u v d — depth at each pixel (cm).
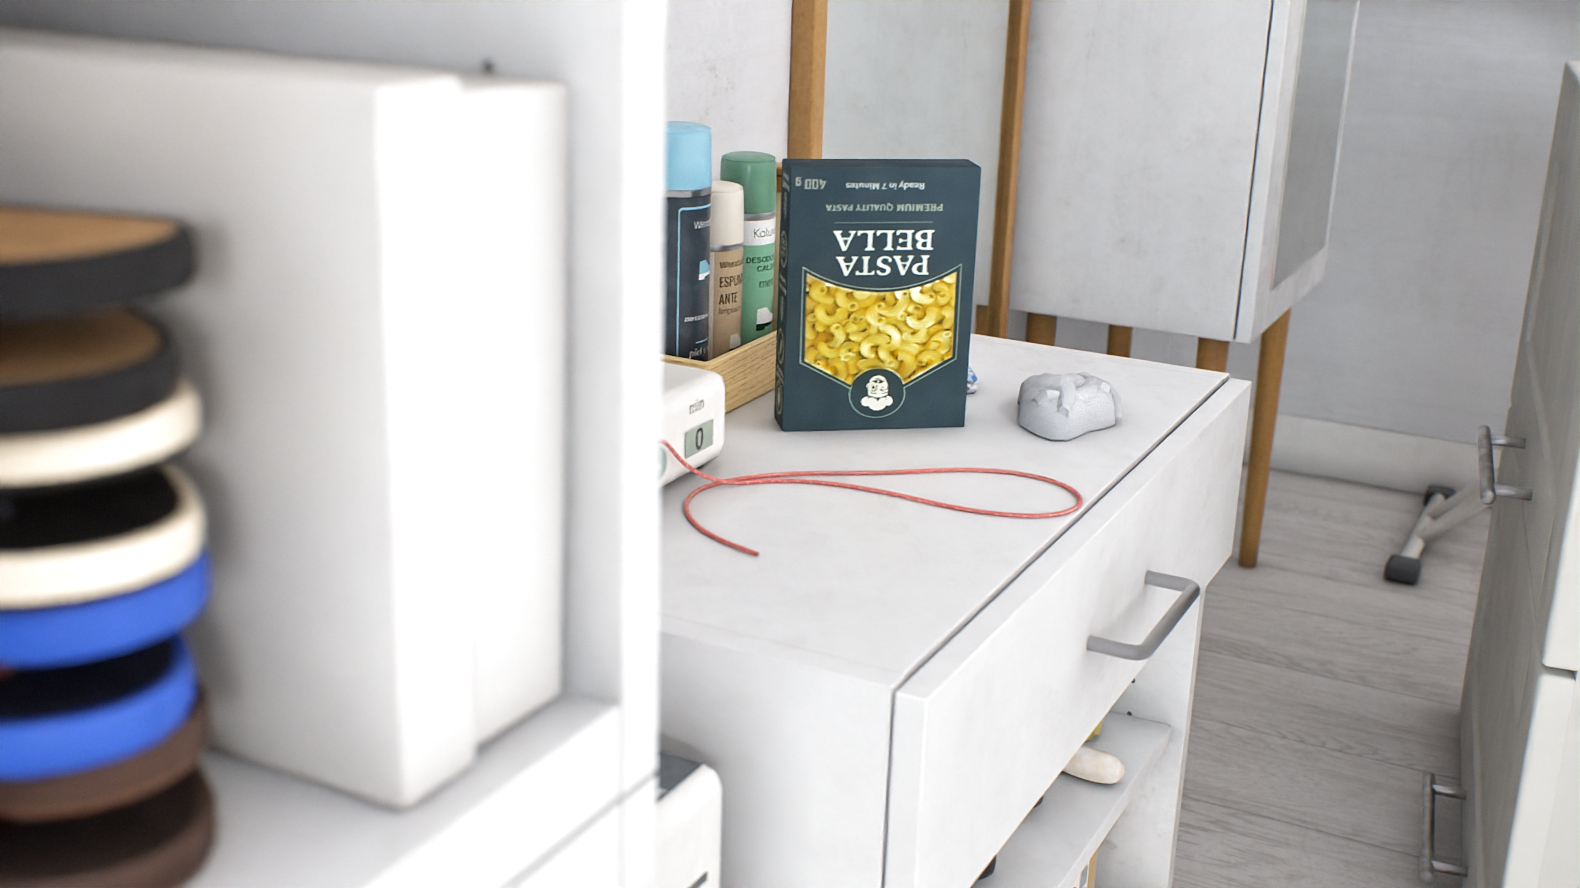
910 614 98.2
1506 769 155.2
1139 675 156.2
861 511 113.4
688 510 111.8
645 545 58.6
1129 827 160.6
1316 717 210.9
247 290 49.5
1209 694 215.8
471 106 49.7
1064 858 134.5
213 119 48.4
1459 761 201.6
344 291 47.9
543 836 56.1
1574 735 134.7
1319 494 286.5
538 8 53.6
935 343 128.5
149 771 46.7
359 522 49.8
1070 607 109.4
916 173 124.3
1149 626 128.8
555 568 57.7
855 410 128.9
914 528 110.9
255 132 47.9
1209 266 207.9
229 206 49.0
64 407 42.7
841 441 126.9
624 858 61.0
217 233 49.5
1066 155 212.3
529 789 54.9
